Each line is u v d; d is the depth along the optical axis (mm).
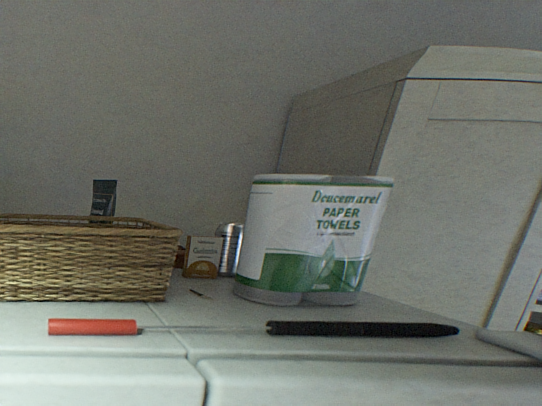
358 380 391
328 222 587
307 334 497
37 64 984
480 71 716
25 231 544
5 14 949
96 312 559
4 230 538
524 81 733
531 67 711
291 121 1021
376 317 585
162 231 562
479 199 799
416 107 733
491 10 994
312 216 577
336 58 1009
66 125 1030
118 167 1068
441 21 996
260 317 564
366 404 392
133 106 1022
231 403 386
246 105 1033
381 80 765
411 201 794
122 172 1073
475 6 990
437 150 766
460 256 834
